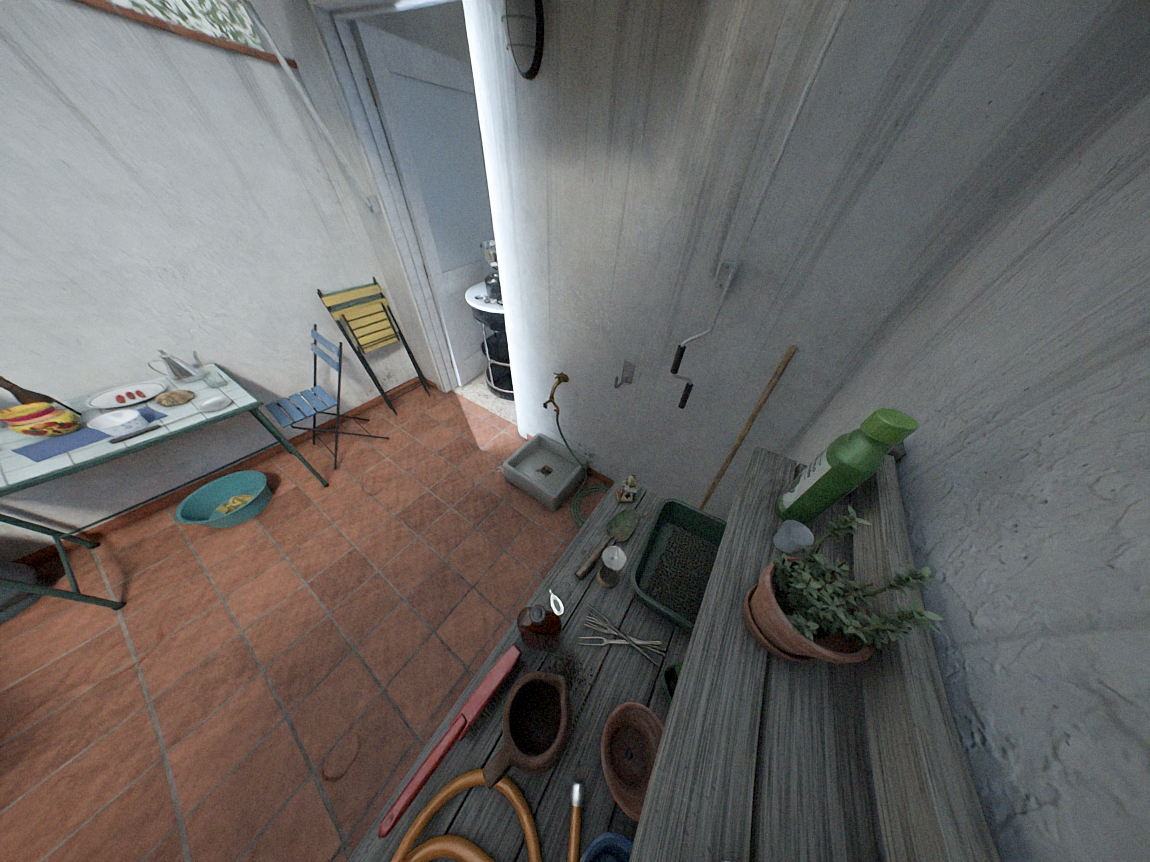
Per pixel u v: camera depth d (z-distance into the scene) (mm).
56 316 1411
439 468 2155
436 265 2207
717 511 1633
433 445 2320
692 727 366
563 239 1276
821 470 486
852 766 355
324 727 1211
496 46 1046
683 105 856
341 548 1714
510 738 483
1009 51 613
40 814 1128
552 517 1890
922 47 645
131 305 1518
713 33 768
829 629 351
